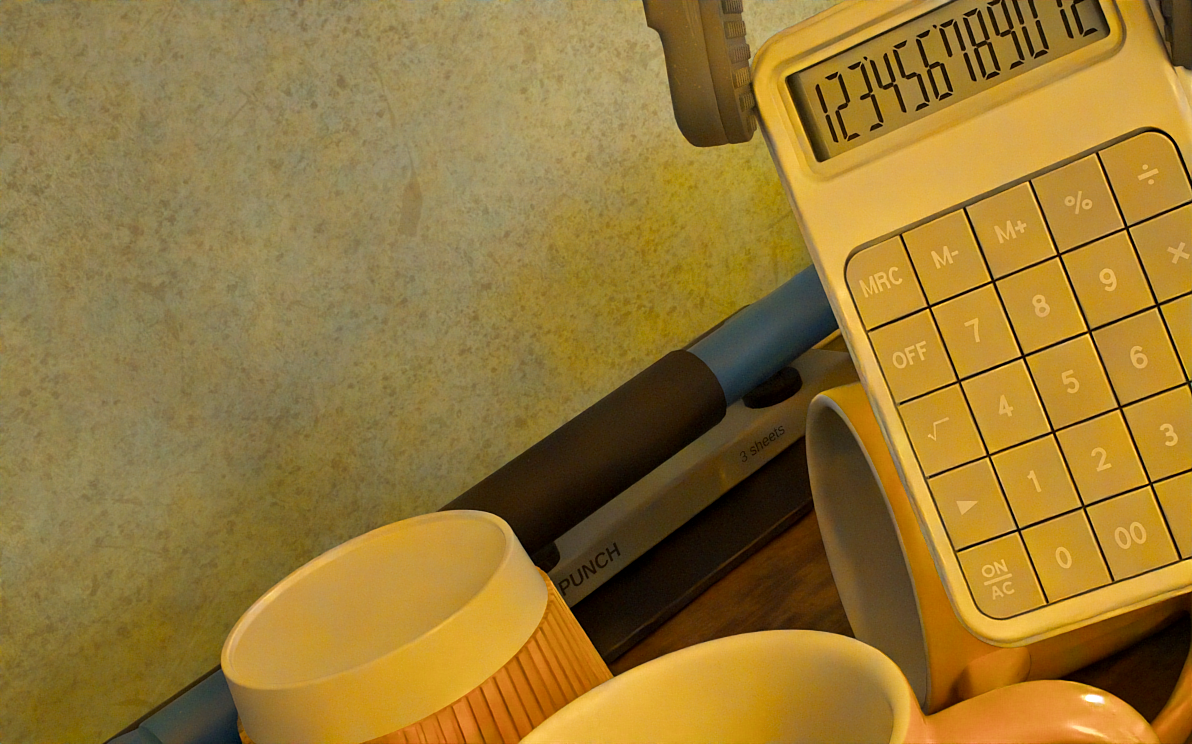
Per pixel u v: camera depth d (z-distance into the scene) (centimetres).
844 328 40.6
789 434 73.7
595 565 69.4
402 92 75.5
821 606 66.6
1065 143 38.6
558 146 79.5
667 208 82.6
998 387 39.6
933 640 53.3
